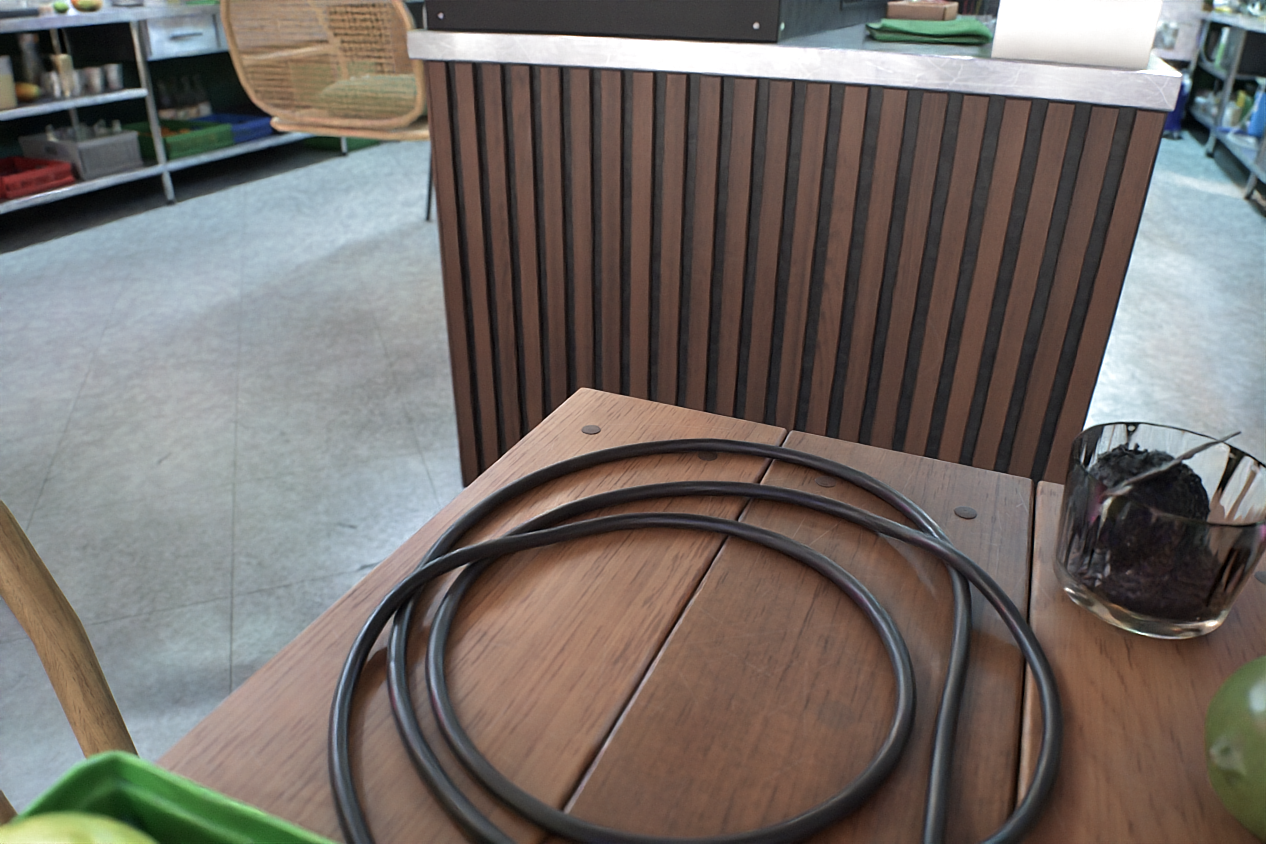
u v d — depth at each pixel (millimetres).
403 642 327
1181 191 4521
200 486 1827
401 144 5305
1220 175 4952
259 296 2872
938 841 249
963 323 1132
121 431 2037
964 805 271
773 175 1140
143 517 1721
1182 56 6111
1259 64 5233
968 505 426
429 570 353
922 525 402
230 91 4892
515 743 293
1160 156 5426
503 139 1277
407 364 2393
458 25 1254
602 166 1232
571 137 1241
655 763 286
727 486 427
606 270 1303
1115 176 985
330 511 1752
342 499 1791
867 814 269
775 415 1304
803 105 1094
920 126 1041
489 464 1572
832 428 1275
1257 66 5242
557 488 436
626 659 329
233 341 2530
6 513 443
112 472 1872
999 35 982
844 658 331
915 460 464
